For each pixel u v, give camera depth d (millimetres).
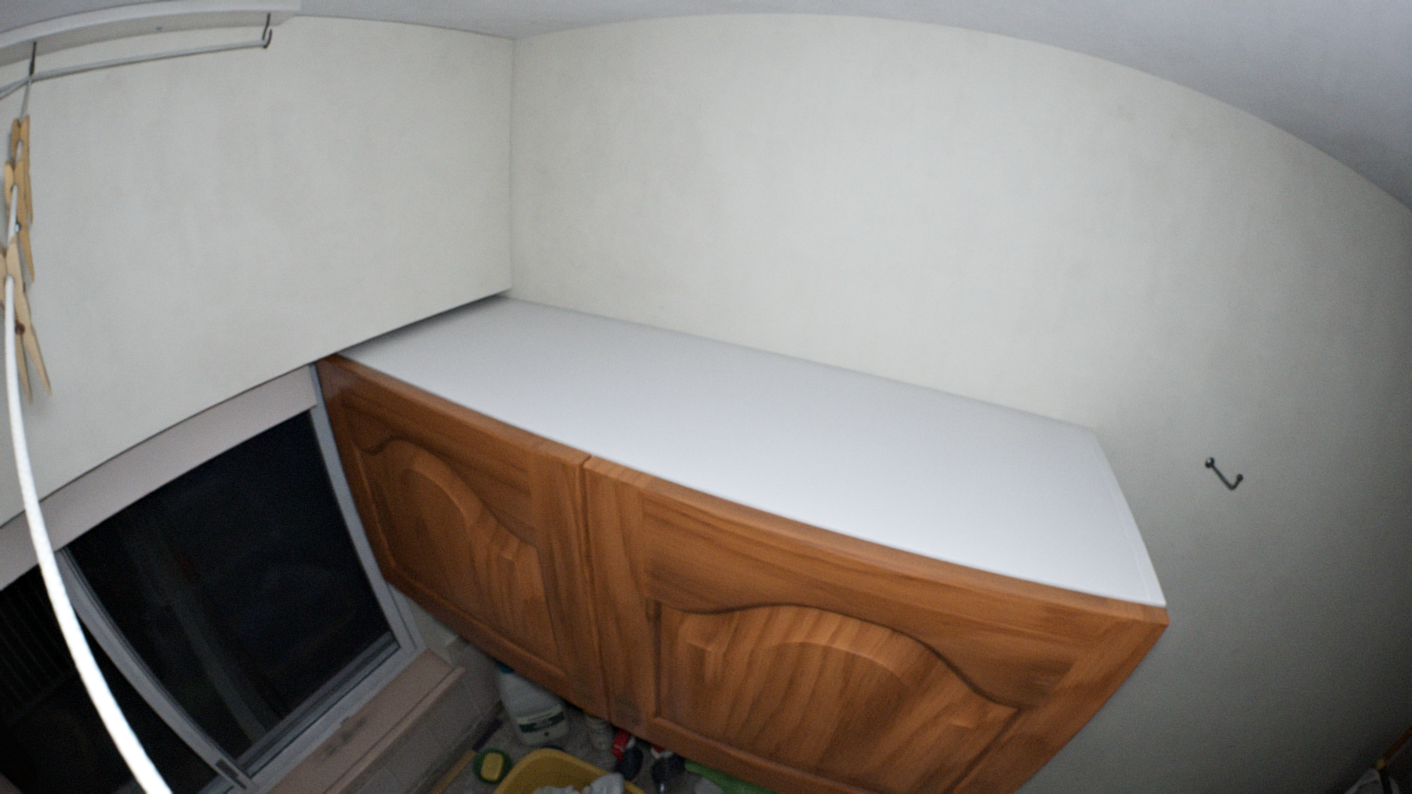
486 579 536
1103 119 394
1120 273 442
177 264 303
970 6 352
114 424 258
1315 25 107
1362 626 333
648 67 571
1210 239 379
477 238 686
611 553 418
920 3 378
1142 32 266
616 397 501
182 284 313
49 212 157
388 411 498
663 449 423
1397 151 136
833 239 566
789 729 423
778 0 441
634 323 707
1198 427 446
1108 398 491
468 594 575
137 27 165
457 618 624
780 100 529
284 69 344
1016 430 494
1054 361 507
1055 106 412
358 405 528
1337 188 264
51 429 189
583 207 680
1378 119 128
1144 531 513
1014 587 290
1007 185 466
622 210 658
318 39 364
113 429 258
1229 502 445
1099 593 279
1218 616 485
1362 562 331
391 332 622
